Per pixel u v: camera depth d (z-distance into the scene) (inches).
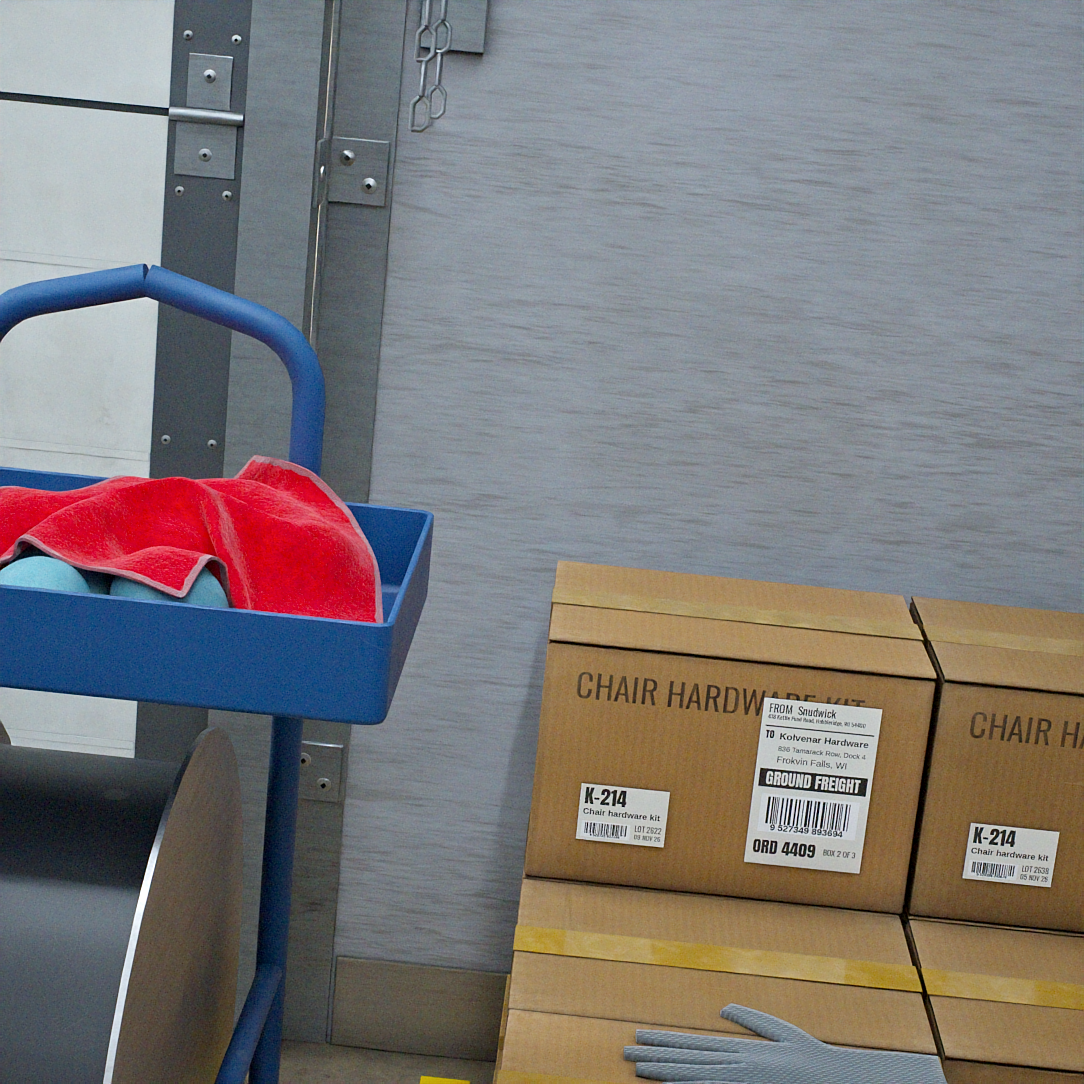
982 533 87.51
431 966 92.93
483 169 84.90
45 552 51.76
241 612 49.19
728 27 83.21
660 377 86.56
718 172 84.54
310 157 81.95
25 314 58.69
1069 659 79.47
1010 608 85.34
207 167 82.83
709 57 83.51
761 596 83.70
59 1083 48.57
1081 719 76.47
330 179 84.90
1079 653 80.28
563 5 83.28
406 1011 93.41
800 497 87.48
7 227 83.83
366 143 84.51
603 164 84.66
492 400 87.08
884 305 85.49
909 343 85.81
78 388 85.23
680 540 88.12
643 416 86.97
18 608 49.40
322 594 55.55
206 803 56.74
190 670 49.58
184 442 85.52
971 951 76.15
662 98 83.96
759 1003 70.88
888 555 87.89
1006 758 76.94
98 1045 48.83
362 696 49.55
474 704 90.17
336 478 88.00
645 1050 66.67
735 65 83.54
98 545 53.04
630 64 83.70
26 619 49.45
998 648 79.99
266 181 82.23
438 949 92.87
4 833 51.99
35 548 53.14
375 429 87.57
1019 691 76.34
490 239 85.54
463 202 85.24
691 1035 67.87
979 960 75.50
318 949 92.98
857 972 73.63
